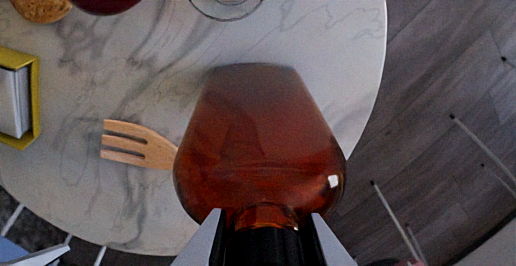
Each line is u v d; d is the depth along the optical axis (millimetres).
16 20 213
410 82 1049
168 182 332
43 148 299
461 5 865
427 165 1292
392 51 979
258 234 92
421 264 1016
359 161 1256
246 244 90
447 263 1875
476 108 1119
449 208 1496
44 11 190
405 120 1146
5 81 211
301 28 242
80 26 227
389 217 1487
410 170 1303
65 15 219
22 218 845
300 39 248
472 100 1096
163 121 288
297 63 260
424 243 1677
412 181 1345
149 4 223
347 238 1564
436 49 970
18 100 231
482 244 1681
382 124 1153
